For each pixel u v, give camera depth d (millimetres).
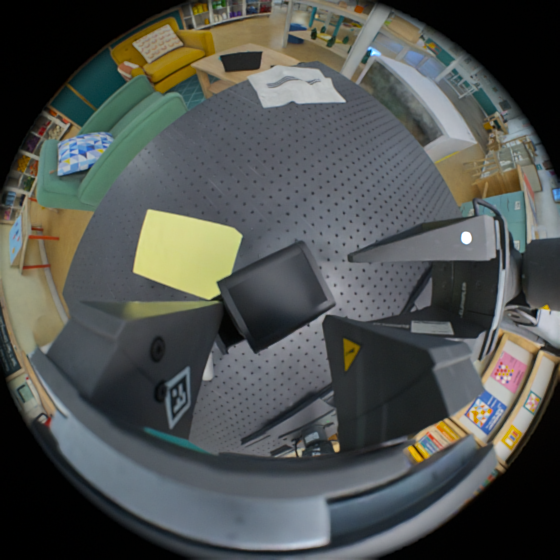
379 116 334
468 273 77
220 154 314
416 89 226
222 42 686
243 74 526
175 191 313
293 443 360
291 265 106
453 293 95
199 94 860
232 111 300
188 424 54
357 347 69
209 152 311
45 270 727
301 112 317
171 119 482
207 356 87
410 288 392
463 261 81
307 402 386
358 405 55
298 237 351
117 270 313
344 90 314
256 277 101
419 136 373
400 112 363
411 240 80
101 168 387
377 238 368
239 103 298
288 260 106
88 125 289
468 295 78
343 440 55
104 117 347
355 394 60
